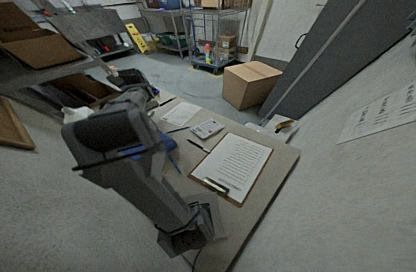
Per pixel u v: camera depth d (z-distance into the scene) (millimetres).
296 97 1085
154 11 2152
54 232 180
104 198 316
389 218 140
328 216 200
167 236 193
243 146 479
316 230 198
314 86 933
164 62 2724
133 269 203
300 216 248
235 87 1408
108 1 2499
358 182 204
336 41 687
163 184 147
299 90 1021
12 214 168
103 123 124
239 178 402
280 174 410
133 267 206
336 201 209
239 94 1411
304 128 768
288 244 220
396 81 343
